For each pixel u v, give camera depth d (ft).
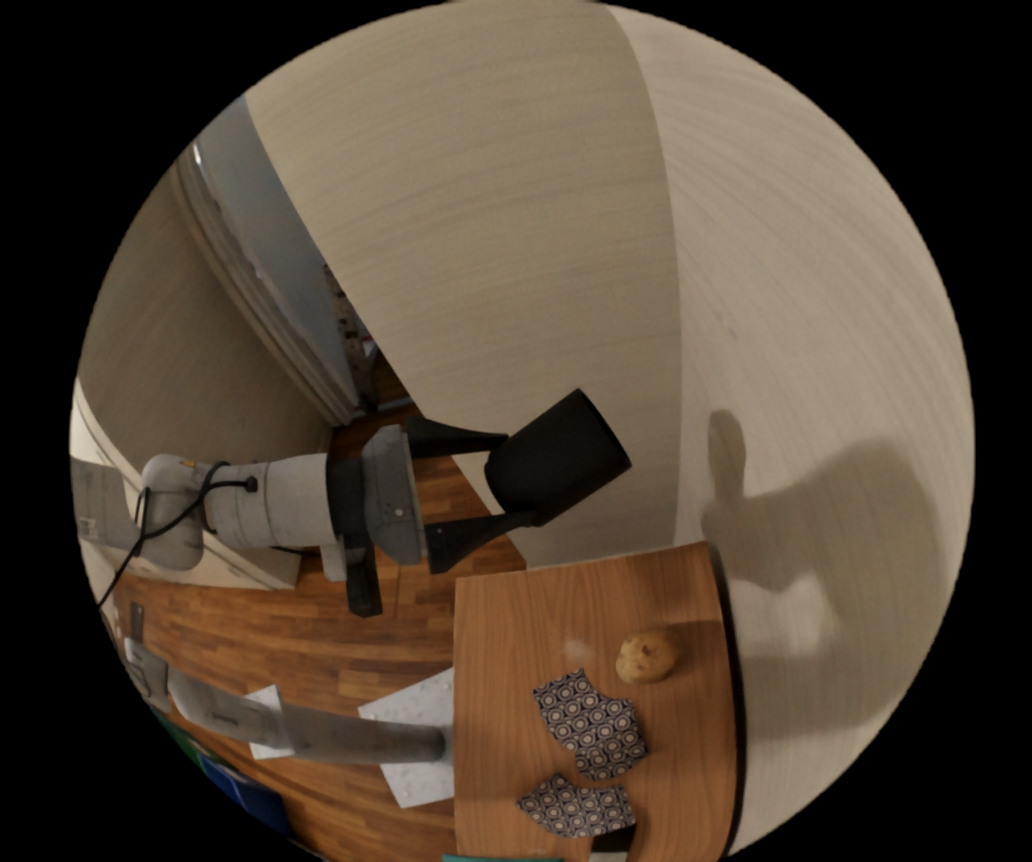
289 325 5.096
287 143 1.001
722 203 0.860
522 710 1.588
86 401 1.766
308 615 4.484
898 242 0.258
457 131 1.103
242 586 4.869
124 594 5.978
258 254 4.221
